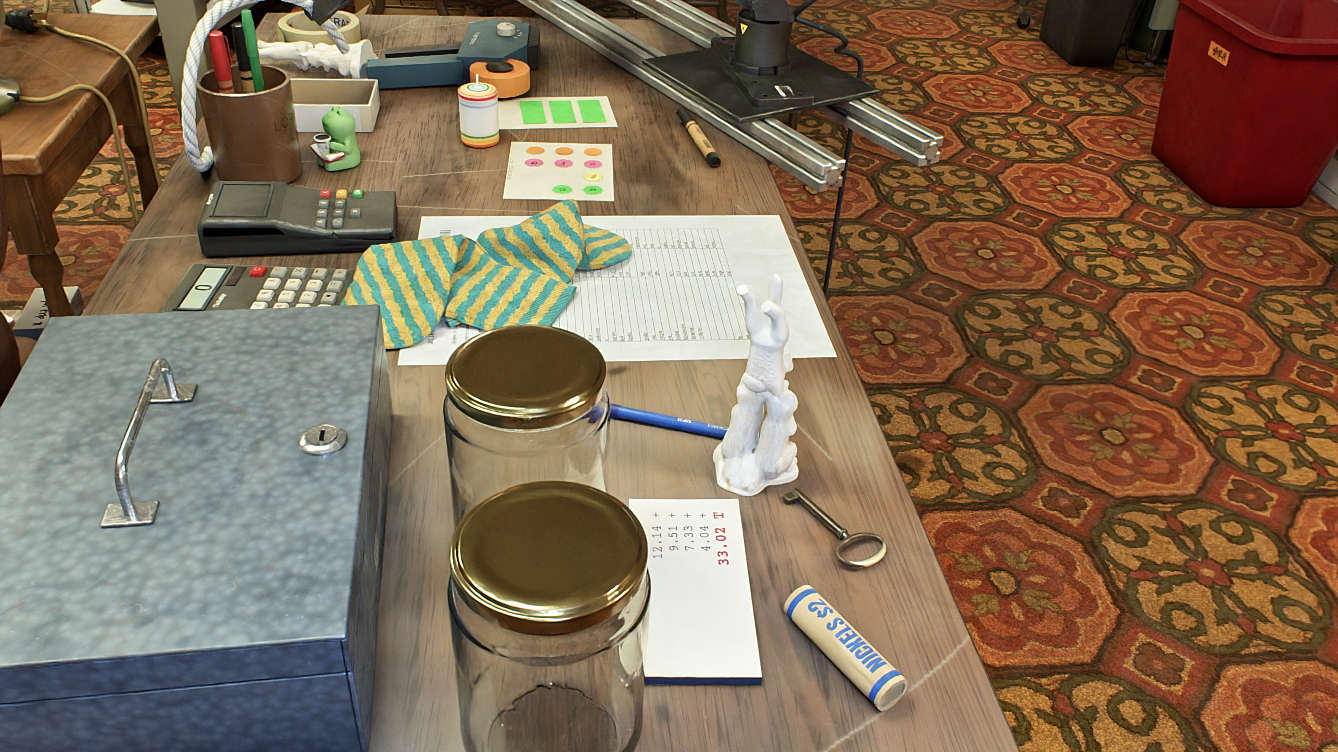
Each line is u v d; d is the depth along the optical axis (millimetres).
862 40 3775
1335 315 2397
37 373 621
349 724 513
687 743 548
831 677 587
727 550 653
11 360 958
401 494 687
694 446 742
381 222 935
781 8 1155
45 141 1126
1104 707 1491
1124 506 1836
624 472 716
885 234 2598
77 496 541
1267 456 1969
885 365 2144
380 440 660
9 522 524
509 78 1209
